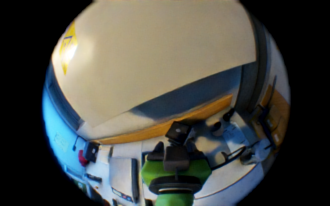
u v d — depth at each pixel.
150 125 0.365
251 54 0.058
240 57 0.068
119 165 0.250
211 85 0.266
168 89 0.095
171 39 0.058
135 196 0.099
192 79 0.090
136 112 0.299
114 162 0.269
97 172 0.207
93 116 0.104
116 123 0.330
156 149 0.122
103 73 0.065
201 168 0.058
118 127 0.353
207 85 0.264
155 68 0.076
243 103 0.665
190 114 0.320
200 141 0.283
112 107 0.099
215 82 0.259
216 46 0.063
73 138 0.321
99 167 0.259
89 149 0.328
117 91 0.085
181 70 0.082
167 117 0.343
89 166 0.242
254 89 0.530
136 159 0.310
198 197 0.075
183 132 0.218
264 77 0.269
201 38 0.057
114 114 0.108
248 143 0.136
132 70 0.073
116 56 0.059
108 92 0.083
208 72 0.086
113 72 0.069
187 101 0.300
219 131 0.242
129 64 0.068
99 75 0.065
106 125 0.334
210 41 0.059
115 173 0.203
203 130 0.317
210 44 0.062
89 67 0.053
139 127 0.367
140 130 0.361
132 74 0.076
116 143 0.438
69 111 0.331
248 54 0.060
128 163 0.257
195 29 0.050
